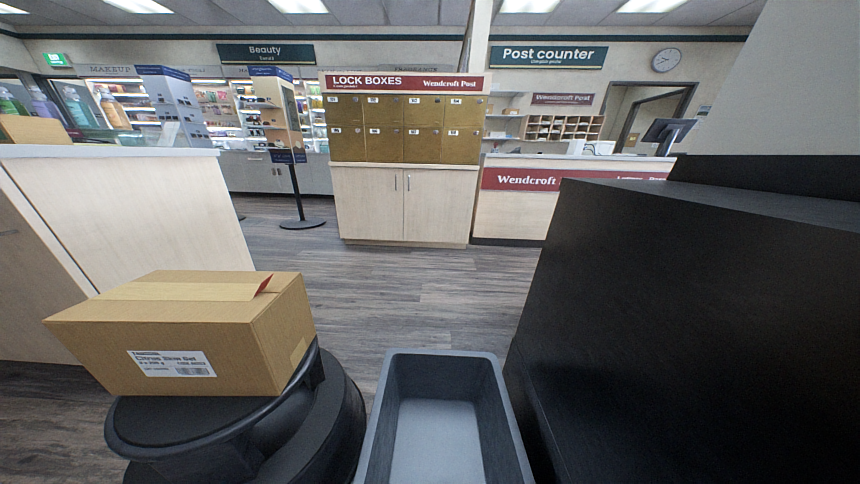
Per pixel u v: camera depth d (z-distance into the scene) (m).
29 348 0.654
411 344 0.882
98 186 0.550
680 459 0.196
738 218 0.167
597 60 2.881
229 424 0.328
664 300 0.218
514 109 2.948
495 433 0.514
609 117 4.441
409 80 1.258
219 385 0.351
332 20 2.792
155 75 1.714
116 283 0.593
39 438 0.572
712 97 3.006
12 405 0.642
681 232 0.207
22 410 0.631
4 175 0.431
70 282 0.527
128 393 0.359
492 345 0.887
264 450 0.486
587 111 3.155
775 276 0.149
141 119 3.336
